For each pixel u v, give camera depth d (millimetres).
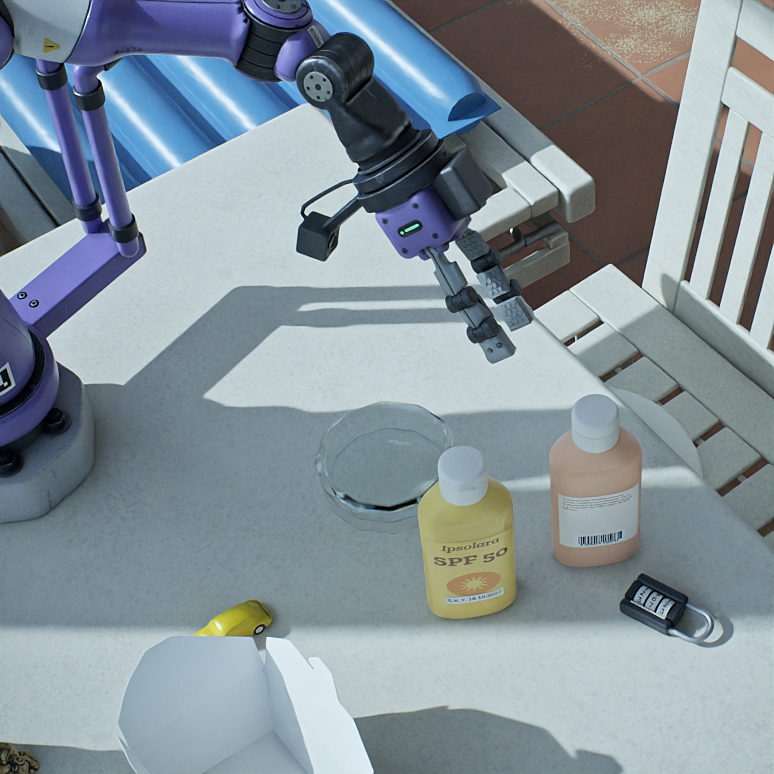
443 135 2199
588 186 2212
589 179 2213
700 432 1780
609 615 1310
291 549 1366
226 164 1667
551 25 2935
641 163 2697
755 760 1219
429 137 1191
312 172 1653
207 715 1211
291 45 1169
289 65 1173
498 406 1452
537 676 1277
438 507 1226
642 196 2648
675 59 2859
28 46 1132
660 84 2819
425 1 2997
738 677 1266
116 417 1465
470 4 2984
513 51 2894
